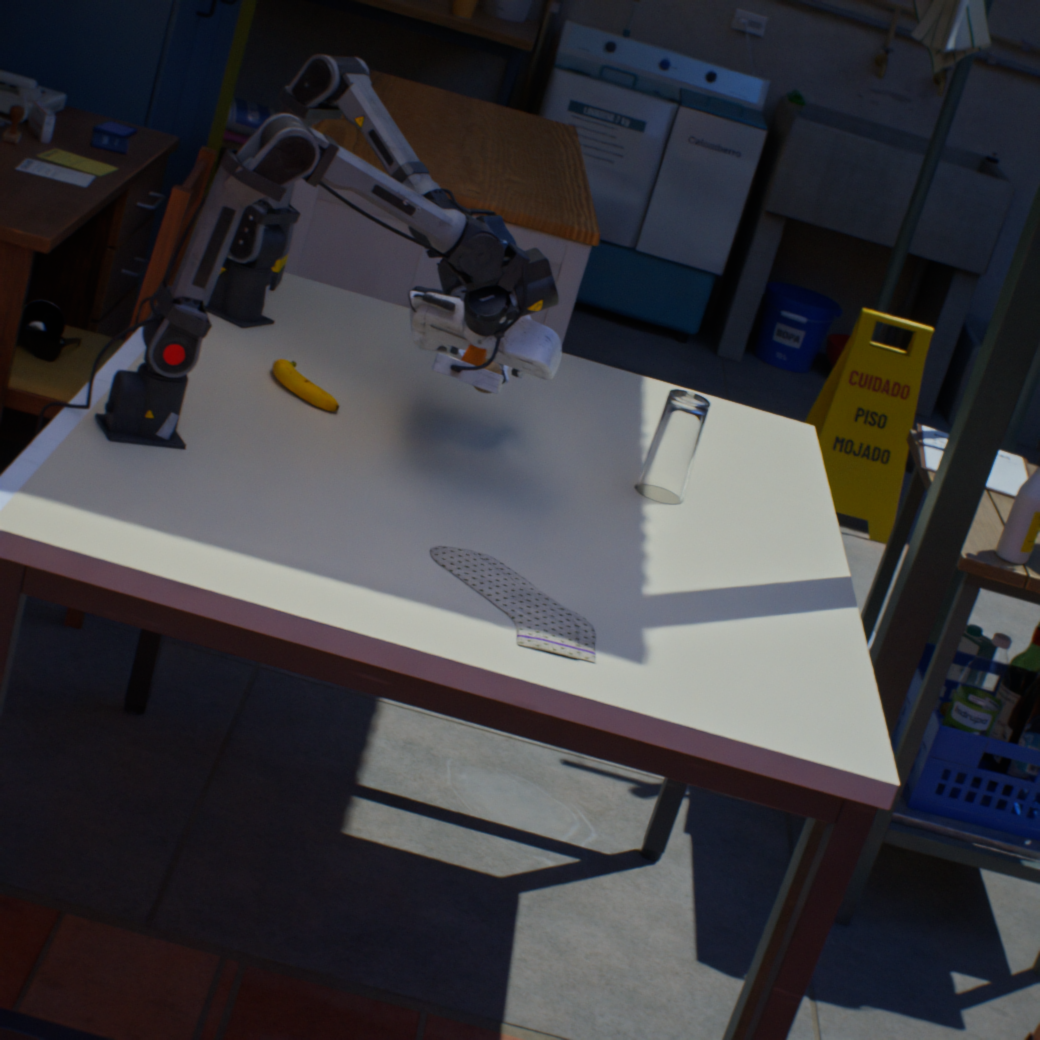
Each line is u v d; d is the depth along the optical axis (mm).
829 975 3560
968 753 3690
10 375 3754
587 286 7286
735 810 4057
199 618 2264
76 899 3141
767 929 3125
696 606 2601
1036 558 3572
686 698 2329
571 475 2938
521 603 2440
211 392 2838
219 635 2269
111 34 4664
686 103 7054
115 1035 2860
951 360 7565
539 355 2720
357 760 3816
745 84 7396
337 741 3863
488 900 3484
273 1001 3044
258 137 2541
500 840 3687
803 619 2663
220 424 2731
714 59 7487
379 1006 3108
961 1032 3499
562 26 7476
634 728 2265
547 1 7450
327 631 2249
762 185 7313
